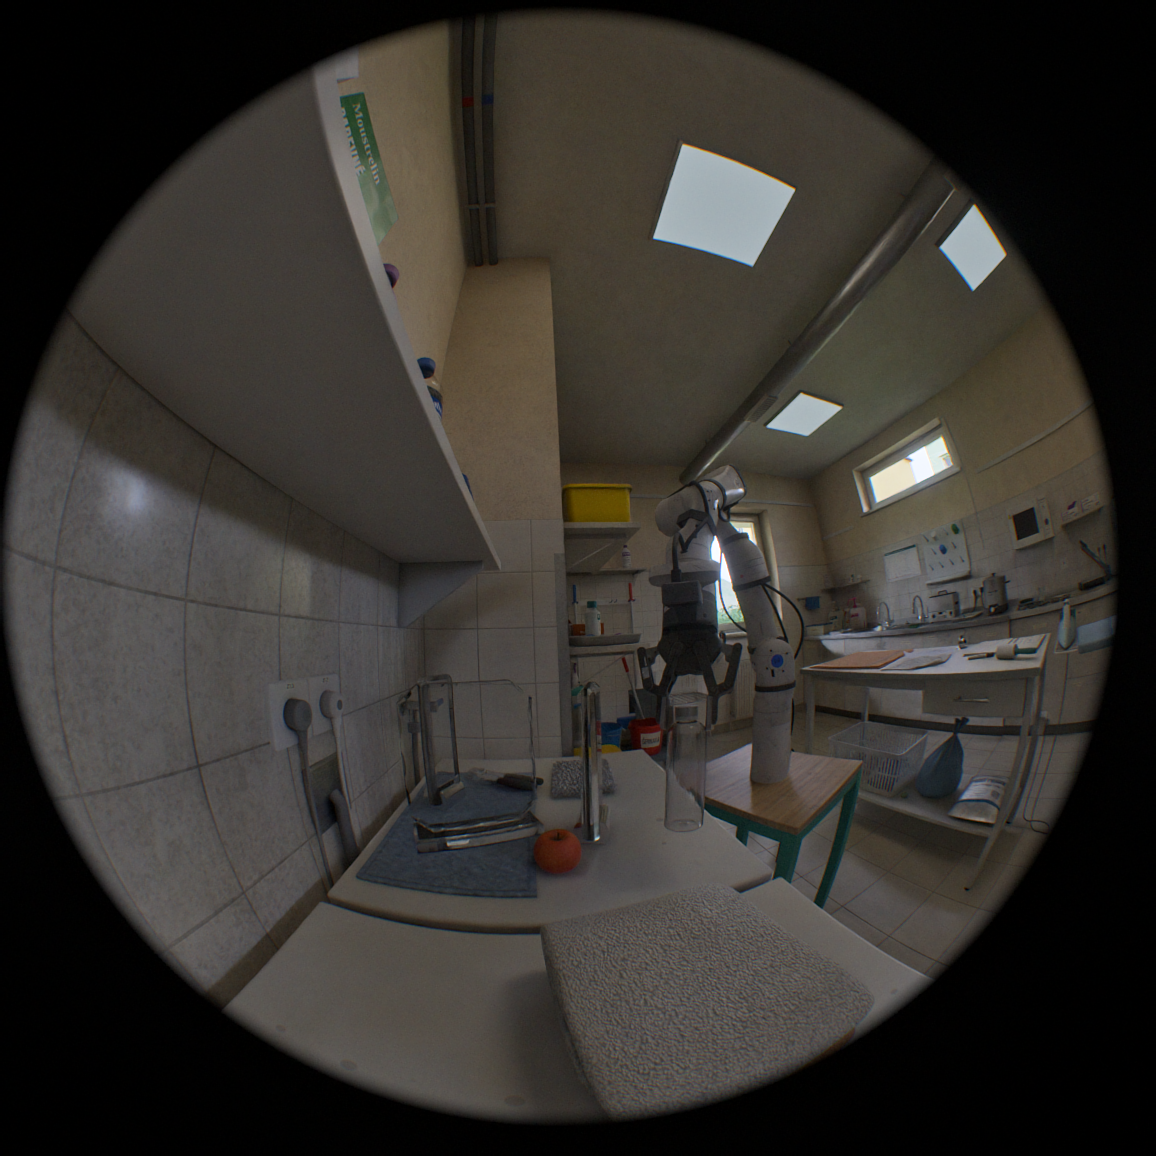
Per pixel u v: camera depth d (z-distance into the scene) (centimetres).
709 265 122.2
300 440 24.0
